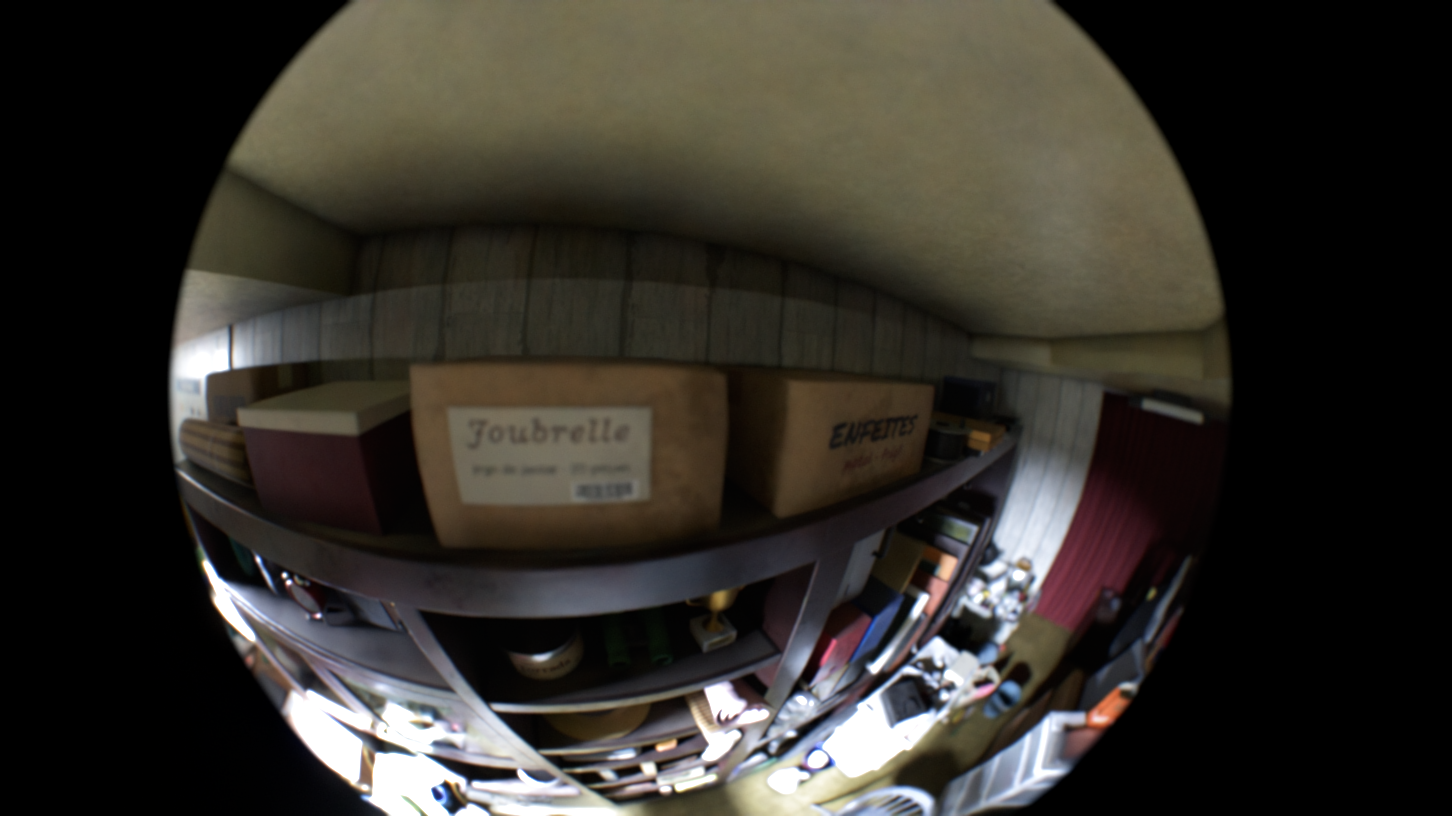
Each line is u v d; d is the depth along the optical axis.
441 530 0.227
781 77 0.164
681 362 0.431
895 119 0.179
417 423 0.210
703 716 0.444
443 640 0.217
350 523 0.174
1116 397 0.938
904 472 0.509
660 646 0.427
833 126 0.221
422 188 0.270
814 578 0.410
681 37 0.124
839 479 0.420
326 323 0.324
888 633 0.891
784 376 0.420
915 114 0.160
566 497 0.275
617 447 0.287
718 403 0.323
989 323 0.958
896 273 0.681
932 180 0.258
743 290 0.714
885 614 0.608
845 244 0.564
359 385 0.314
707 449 0.325
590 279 0.580
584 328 0.592
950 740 0.577
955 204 0.288
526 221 0.494
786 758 0.780
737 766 0.639
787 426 0.377
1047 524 1.137
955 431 0.571
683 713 0.470
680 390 0.304
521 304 0.534
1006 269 0.419
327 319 0.324
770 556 0.354
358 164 0.138
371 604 0.224
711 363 0.712
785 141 0.266
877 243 0.520
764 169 0.336
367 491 0.189
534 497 0.263
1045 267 0.320
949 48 0.063
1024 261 0.347
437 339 0.471
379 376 0.418
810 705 0.472
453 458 0.229
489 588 0.224
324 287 0.252
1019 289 0.488
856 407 0.409
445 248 0.442
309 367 0.309
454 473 0.230
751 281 0.719
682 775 0.561
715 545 0.322
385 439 0.239
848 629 0.547
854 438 0.417
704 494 0.332
